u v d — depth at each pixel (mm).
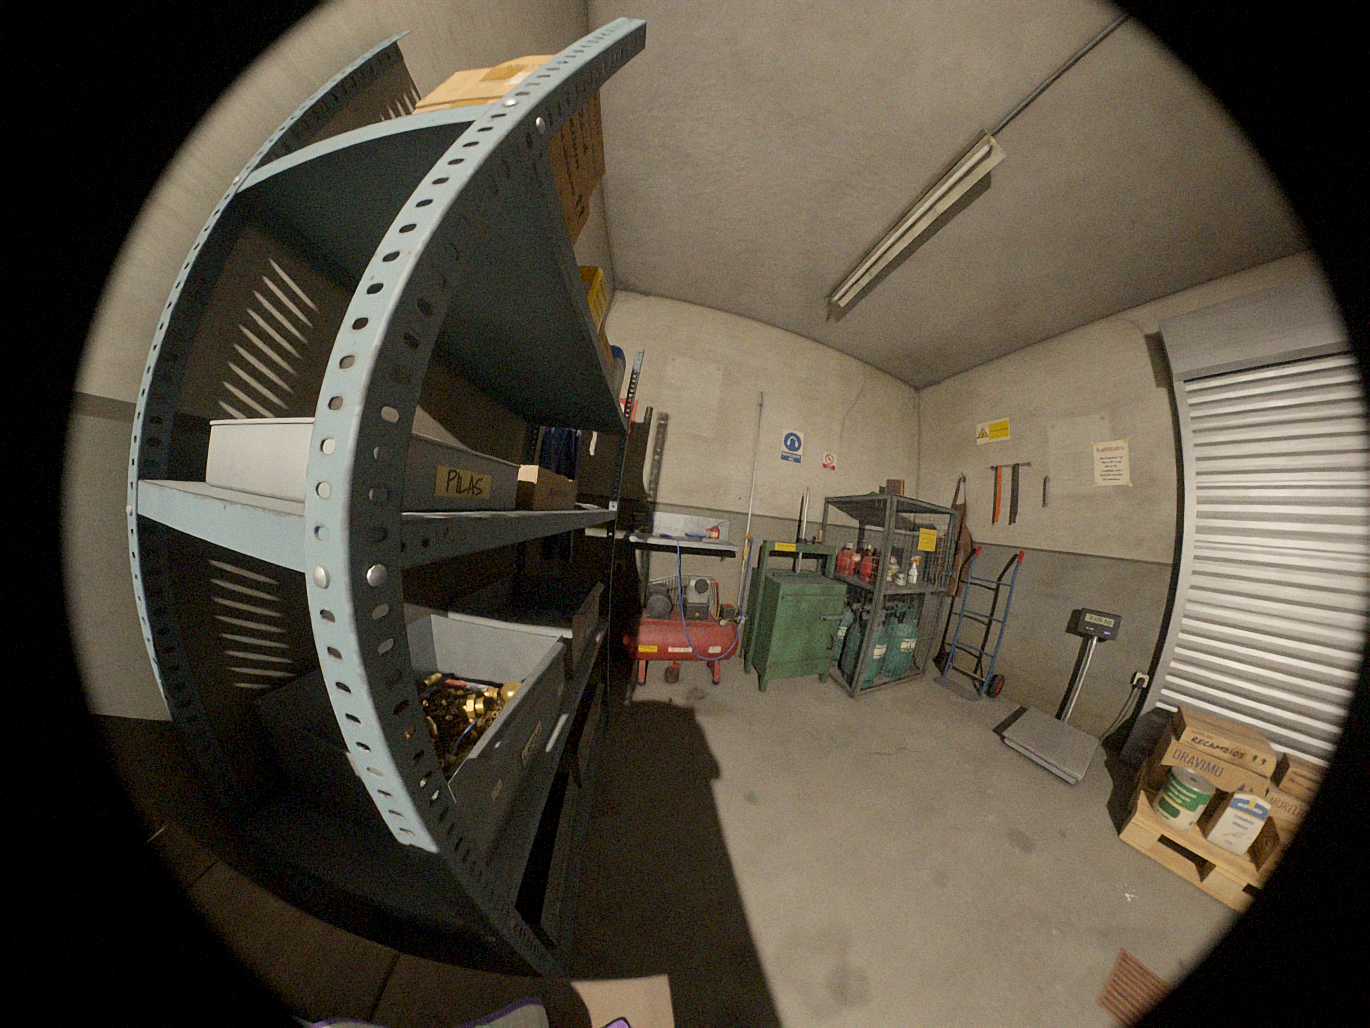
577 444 1311
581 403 809
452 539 167
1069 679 885
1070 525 1054
